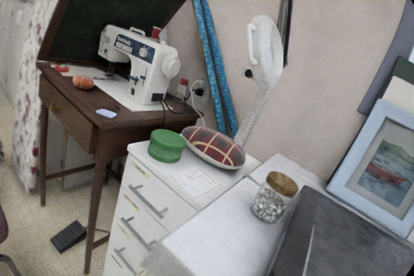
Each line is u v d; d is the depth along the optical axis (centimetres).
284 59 55.8
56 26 66.3
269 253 33.1
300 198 43.6
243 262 30.0
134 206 58.8
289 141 80.9
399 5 54.1
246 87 87.8
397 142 55.2
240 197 44.7
